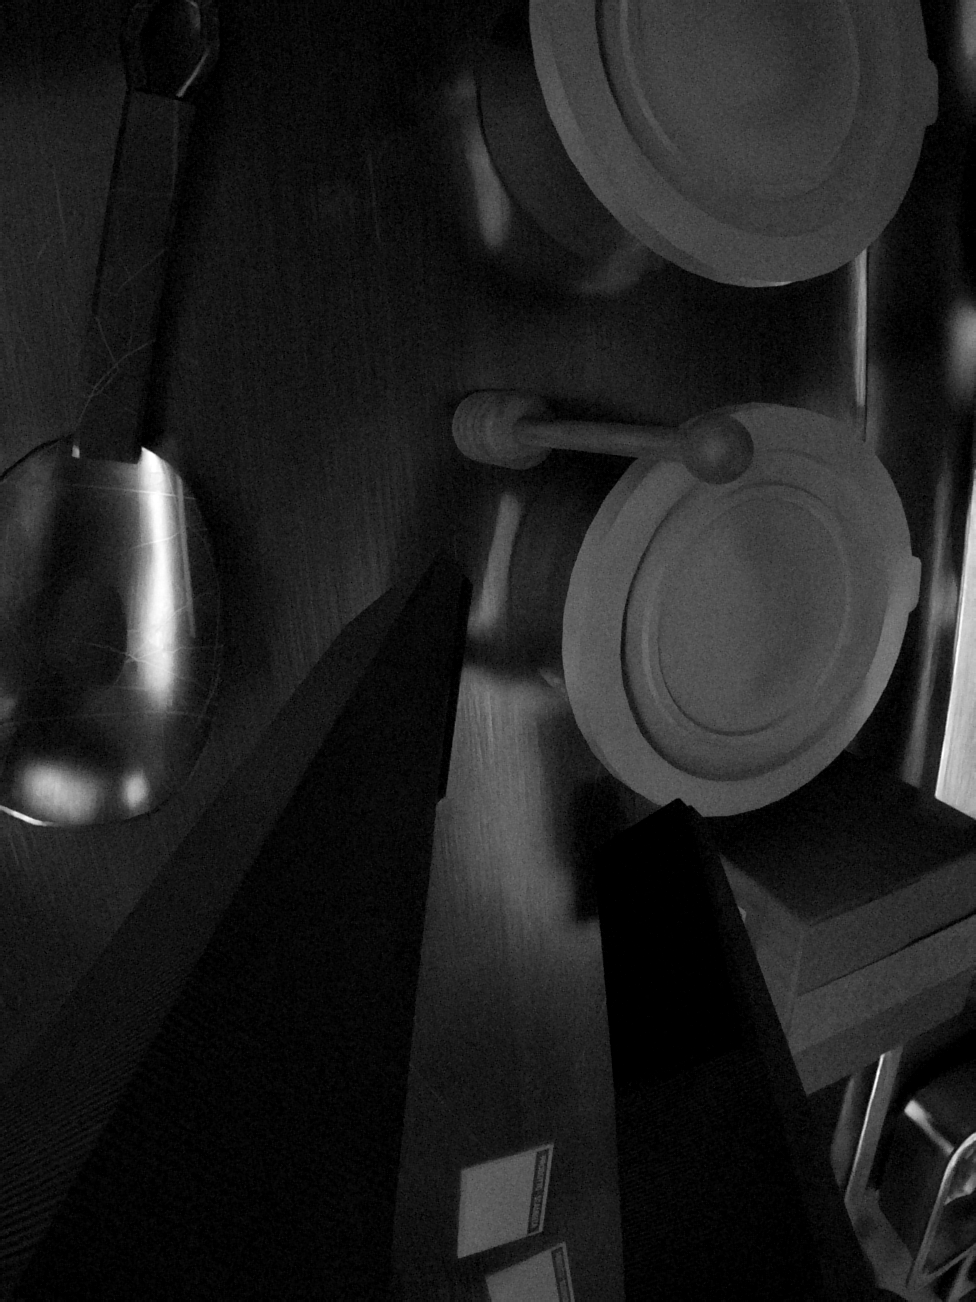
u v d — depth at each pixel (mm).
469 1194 320
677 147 166
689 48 161
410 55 191
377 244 204
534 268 221
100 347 179
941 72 241
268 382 204
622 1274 391
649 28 157
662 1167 60
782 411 193
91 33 163
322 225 197
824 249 185
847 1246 51
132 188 169
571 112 153
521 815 273
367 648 57
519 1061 308
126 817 188
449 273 213
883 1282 619
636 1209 58
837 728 232
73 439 184
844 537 216
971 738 411
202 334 194
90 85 166
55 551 192
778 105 172
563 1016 309
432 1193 314
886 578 223
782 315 257
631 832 92
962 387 266
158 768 196
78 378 186
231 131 182
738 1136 57
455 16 192
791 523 209
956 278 258
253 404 204
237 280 193
